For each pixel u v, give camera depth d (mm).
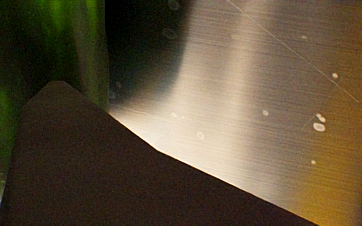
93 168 60
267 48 218
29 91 214
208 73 232
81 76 216
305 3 205
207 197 52
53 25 203
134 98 251
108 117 79
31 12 198
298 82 220
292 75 219
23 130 74
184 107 244
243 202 51
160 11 227
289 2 207
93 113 81
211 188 54
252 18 215
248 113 234
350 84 213
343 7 201
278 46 216
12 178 58
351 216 239
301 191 242
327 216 243
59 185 56
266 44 217
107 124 75
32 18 199
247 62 224
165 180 56
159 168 60
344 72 211
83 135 71
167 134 254
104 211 50
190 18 224
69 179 58
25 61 208
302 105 224
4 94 215
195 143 251
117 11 234
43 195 54
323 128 225
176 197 52
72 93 93
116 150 65
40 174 59
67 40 207
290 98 224
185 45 230
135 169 60
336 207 240
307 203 244
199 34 226
